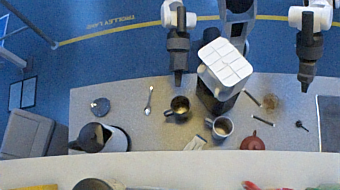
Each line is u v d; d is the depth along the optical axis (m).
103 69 1.896
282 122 0.739
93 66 1.924
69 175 0.492
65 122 2.042
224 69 0.525
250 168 0.379
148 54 1.764
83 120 0.990
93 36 1.906
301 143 0.720
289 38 1.380
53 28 2.042
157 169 0.433
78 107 0.994
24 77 2.179
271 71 1.467
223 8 0.728
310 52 0.450
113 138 0.769
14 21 2.219
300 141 0.721
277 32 1.407
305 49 0.454
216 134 0.746
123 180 0.455
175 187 0.424
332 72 1.290
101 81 1.909
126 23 1.800
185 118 0.840
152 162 0.435
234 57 0.513
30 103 2.156
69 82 2.008
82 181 0.363
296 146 0.728
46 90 2.094
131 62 1.814
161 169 0.430
